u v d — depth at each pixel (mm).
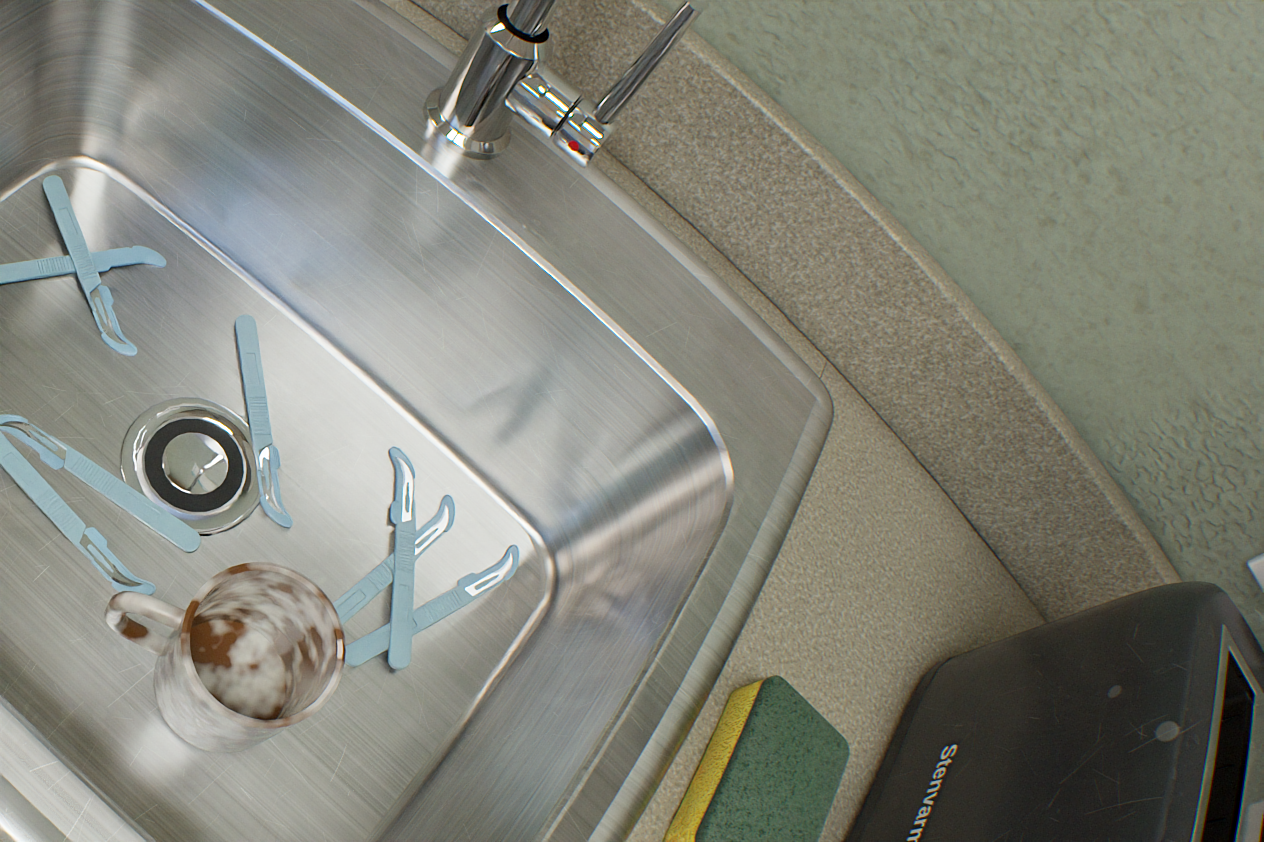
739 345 490
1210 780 216
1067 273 352
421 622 588
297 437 629
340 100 517
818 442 472
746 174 468
